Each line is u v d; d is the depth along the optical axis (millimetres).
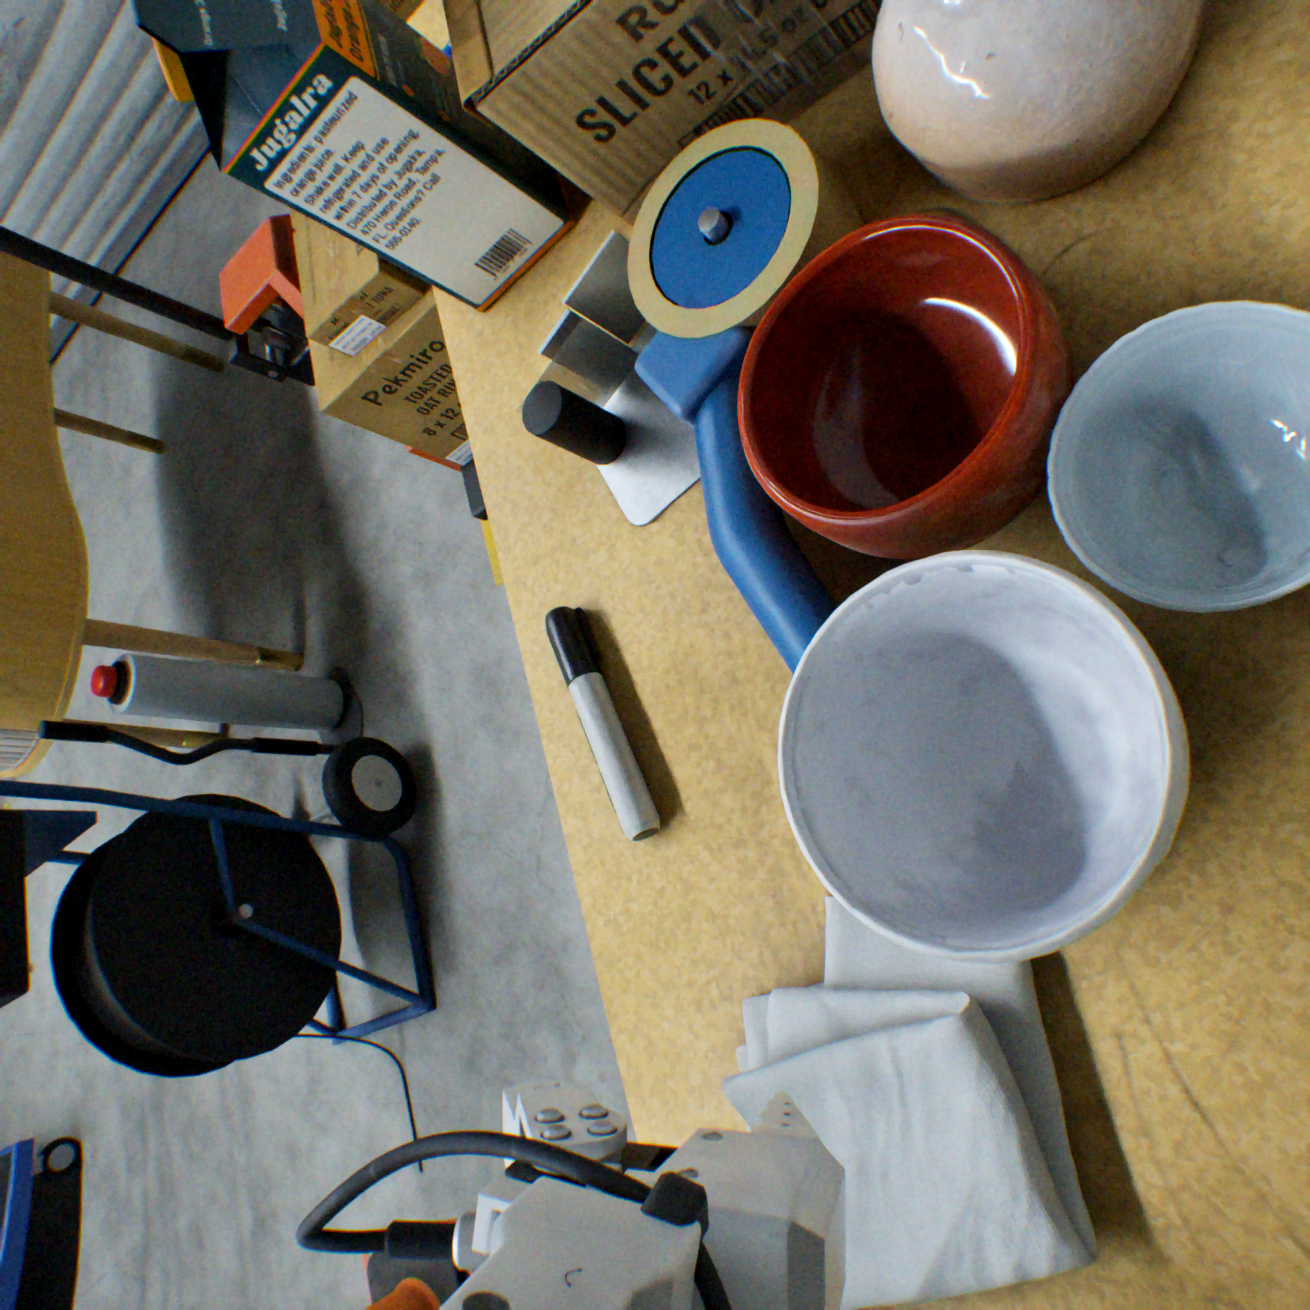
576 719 501
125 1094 2501
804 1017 381
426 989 1814
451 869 1841
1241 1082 303
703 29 411
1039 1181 315
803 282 365
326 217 494
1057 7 316
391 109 450
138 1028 1520
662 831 457
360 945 1975
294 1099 2045
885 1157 352
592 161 467
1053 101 331
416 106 455
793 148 402
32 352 2055
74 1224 2562
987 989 346
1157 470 337
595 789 486
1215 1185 304
